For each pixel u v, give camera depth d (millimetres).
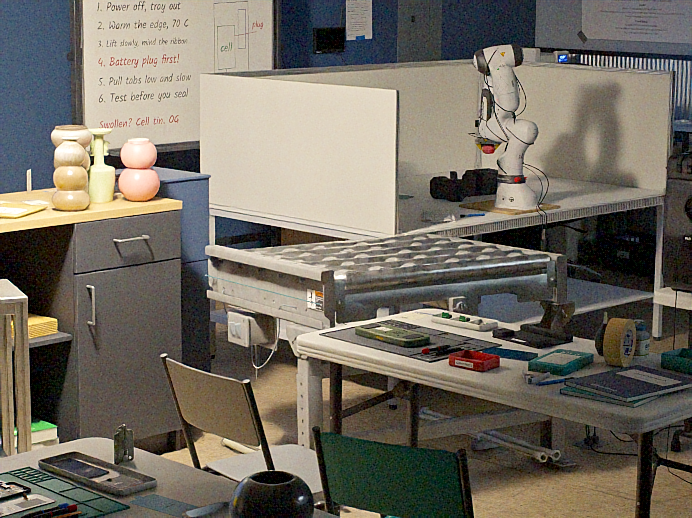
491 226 7024
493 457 6164
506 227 7094
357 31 9487
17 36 7864
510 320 7448
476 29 10225
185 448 6250
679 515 5526
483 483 5856
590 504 5635
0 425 5505
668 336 8174
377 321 5033
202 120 7451
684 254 6056
